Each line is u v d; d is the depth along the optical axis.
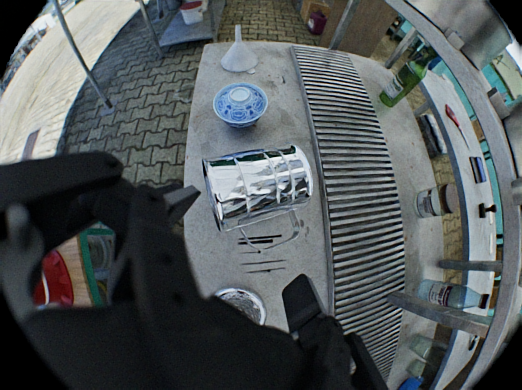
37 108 1.088
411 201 0.392
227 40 1.516
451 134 0.388
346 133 0.381
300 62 0.461
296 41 1.605
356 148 0.404
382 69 0.521
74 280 0.249
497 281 0.711
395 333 0.276
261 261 0.326
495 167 0.093
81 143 1.085
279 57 0.462
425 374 0.329
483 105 0.094
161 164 1.131
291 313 0.084
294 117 0.409
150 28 0.983
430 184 0.415
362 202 0.345
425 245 0.366
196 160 0.360
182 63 1.383
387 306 0.316
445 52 0.122
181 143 1.182
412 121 0.468
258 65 0.444
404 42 0.381
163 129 1.196
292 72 0.449
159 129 1.189
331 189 0.344
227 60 0.414
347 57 0.467
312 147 0.394
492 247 0.312
